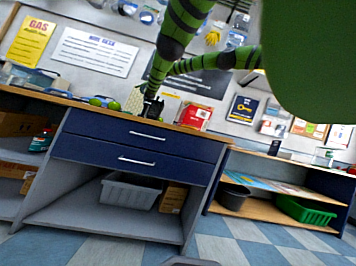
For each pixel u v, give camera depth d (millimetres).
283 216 908
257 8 1139
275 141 884
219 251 535
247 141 1125
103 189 585
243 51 364
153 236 479
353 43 91
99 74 1002
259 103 1121
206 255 502
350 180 912
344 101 169
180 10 210
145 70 1037
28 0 940
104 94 1003
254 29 1154
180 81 1067
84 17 980
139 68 1037
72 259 385
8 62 679
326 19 81
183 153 470
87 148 434
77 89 983
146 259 435
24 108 941
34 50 952
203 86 1087
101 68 993
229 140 479
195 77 1081
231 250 555
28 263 352
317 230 900
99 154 438
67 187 593
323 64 116
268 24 93
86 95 989
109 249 439
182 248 477
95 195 643
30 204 433
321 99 177
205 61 462
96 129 439
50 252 390
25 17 953
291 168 1167
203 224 682
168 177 462
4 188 547
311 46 101
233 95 1120
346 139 1222
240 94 1101
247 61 372
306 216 867
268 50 115
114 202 596
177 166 466
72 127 431
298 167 1175
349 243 828
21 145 575
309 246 704
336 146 1197
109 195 590
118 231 466
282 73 142
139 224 521
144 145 455
